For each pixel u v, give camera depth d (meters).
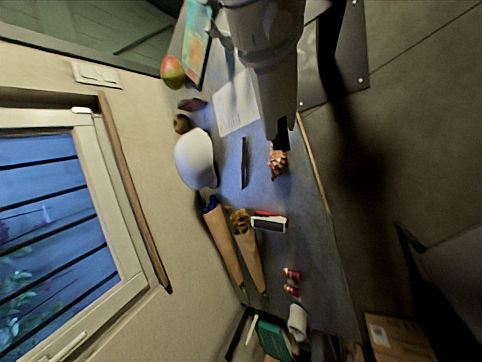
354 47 0.747
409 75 0.643
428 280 0.763
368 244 0.942
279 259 0.494
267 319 0.731
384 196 0.827
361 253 0.984
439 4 0.527
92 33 0.704
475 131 0.544
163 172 0.618
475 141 0.550
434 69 0.584
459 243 0.474
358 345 1.138
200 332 0.556
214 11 0.418
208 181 0.544
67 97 0.420
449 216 0.656
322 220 0.366
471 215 0.602
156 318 0.452
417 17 0.578
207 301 0.621
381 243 0.889
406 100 0.672
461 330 0.701
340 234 1.054
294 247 0.442
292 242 0.443
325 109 0.930
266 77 0.113
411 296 0.835
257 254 0.501
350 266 1.055
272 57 0.106
